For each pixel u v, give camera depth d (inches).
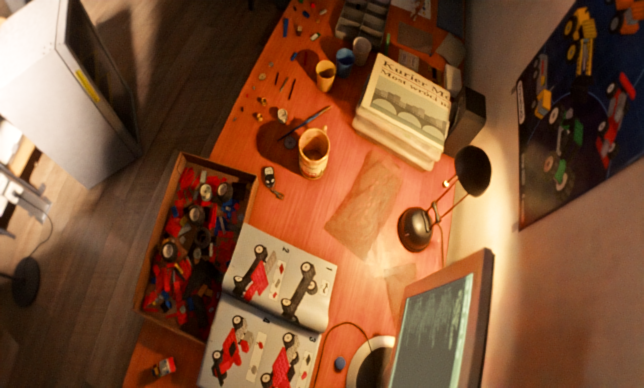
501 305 21.85
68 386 44.27
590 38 16.66
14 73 30.96
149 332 27.11
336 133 37.86
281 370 26.67
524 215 22.01
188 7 83.16
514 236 22.88
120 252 56.12
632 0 12.32
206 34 79.51
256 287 27.33
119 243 56.73
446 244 34.37
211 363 25.28
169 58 75.31
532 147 23.05
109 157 57.09
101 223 57.52
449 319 16.45
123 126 55.17
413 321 22.30
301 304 28.43
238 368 25.71
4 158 48.02
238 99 38.10
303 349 27.85
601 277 12.36
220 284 29.76
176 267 29.39
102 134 51.50
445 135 33.94
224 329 26.36
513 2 32.57
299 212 33.77
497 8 38.07
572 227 15.90
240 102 37.96
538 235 19.53
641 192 10.70
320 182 35.31
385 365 28.32
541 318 16.56
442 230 34.94
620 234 11.67
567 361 13.02
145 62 74.16
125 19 79.75
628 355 9.17
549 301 16.28
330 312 30.38
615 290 11.12
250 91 38.73
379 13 47.04
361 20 45.81
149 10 81.75
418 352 19.38
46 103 37.83
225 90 73.17
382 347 28.99
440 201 36.26
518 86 27.89
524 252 20.80
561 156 18.57
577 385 11.67
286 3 82.89
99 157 55.00
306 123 37.69
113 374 47.35
